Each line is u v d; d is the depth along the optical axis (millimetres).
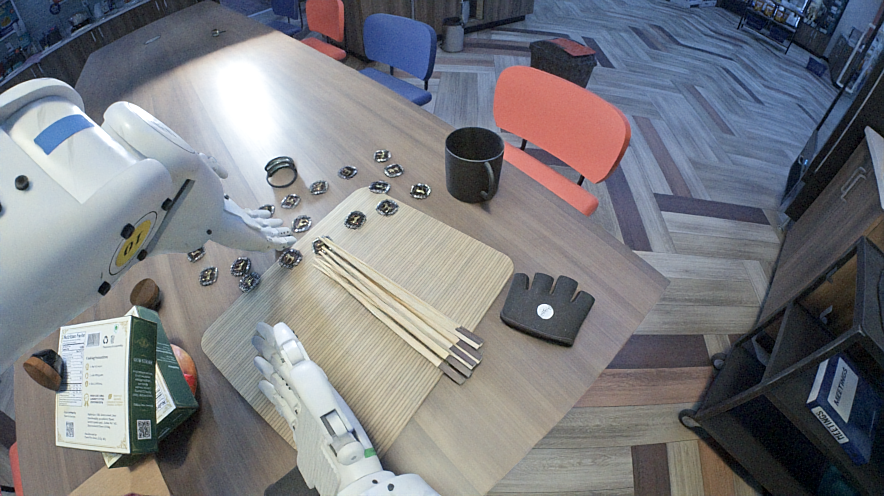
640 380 1227
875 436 546
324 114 681
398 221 491
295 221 497
